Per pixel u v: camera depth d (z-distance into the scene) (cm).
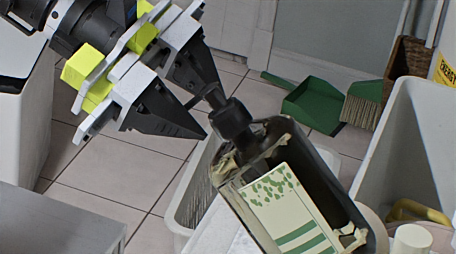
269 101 367.0
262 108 362.7
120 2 85.6
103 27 86.8
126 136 341.9
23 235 138.9
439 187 216.3
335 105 367.9
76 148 334.1
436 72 229.0
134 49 86.5
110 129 344.5
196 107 359.8
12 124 275.4
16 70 276.8
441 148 212.1
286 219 87.1
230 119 86.2
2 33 293.1
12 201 144.7
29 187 305.6
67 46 87.2
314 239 87.3
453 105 206.8
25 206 144.0
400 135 214.4
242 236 148.2
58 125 344.2
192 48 89.4
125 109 84.8
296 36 372.4
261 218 88.0
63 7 87.2
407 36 314.6
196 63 89.4
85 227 141.2
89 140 338.8
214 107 86.9
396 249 133.2
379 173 205.7
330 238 87.1
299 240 87.7
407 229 133.9
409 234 133.1
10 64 279.2
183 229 261.4
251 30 382.8
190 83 89.6
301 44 373.1
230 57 390.0
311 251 87.8
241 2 378.6
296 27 370.5
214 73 90.0
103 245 138.4
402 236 132.6
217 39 390.8
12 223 140.8
